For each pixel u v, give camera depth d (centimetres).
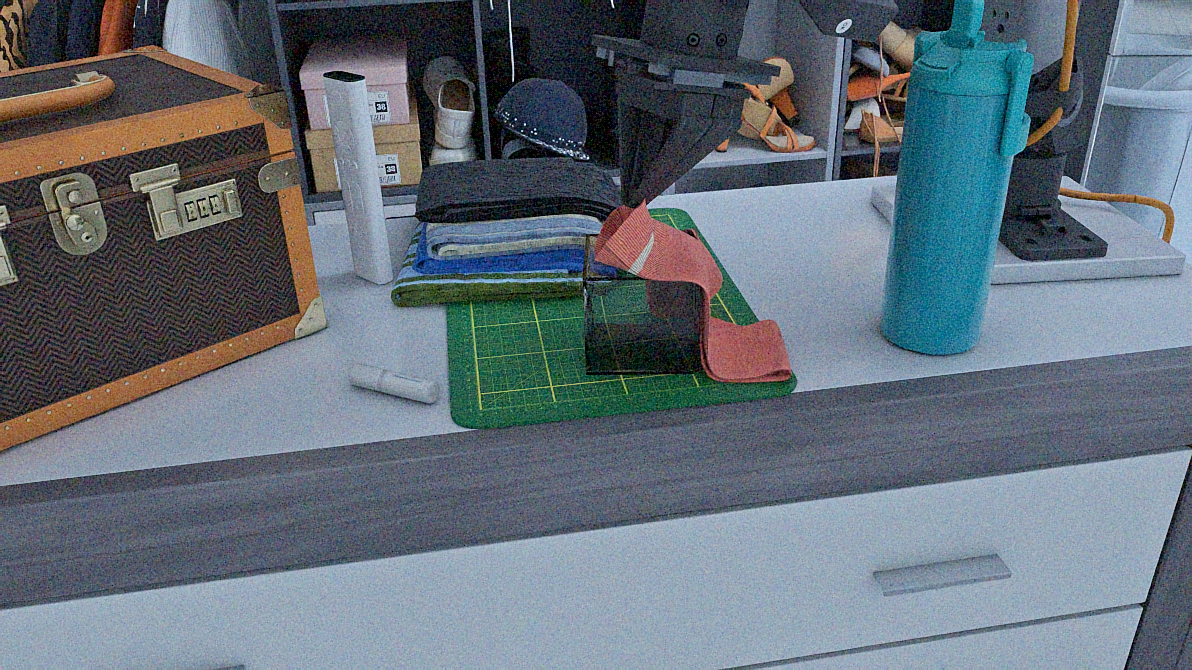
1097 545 77.0
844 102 193.9
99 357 64.8
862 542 72.4
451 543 66.5
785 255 87.0
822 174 202.0
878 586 74.8
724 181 234.1
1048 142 81.3
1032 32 75.9
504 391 67.2
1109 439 71.0
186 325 68.4
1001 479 71.9
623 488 64.8
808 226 92.9
